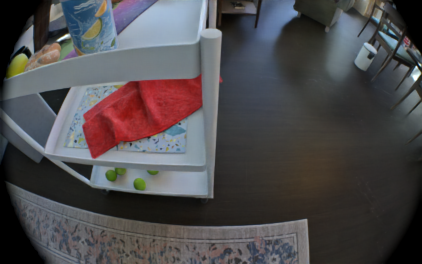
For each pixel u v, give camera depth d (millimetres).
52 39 295
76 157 450
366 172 968
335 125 1155
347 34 1995
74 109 591
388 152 1044
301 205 882
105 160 453
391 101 1348
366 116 1216
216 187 935
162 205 874
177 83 646
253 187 938
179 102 602
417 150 1048
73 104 603
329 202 882
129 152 512
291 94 1280
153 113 560
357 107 1259
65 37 263
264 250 761
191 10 309
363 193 894
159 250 747
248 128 1121
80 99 616
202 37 174
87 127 534
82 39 175
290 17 2017
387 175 946
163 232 798
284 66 1443
